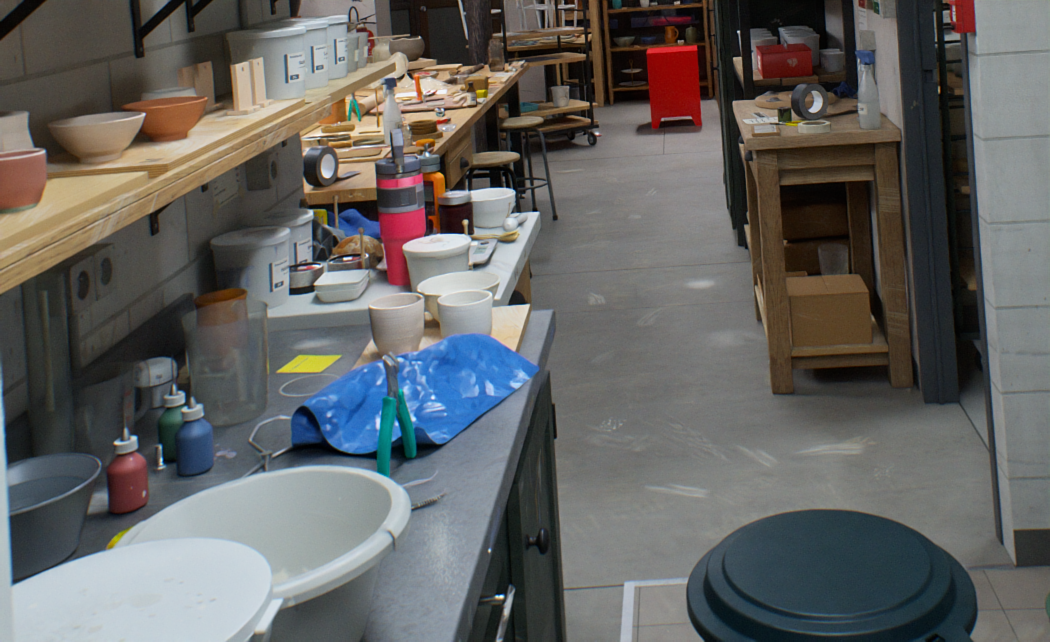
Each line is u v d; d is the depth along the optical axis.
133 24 2.164
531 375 1.953
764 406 4.102
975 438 3.779
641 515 3.421
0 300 1.725
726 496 3.497
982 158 3.031
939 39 4.201
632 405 4.184
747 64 5.028
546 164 6.918
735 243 6.162
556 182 7.973
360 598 1.235
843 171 4.210
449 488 1.590
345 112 5.576
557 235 6.573
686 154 8.635
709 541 3.259
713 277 5.600
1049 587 2.976
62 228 1.301
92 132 1.638
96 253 1.888
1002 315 3.036
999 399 3.066
